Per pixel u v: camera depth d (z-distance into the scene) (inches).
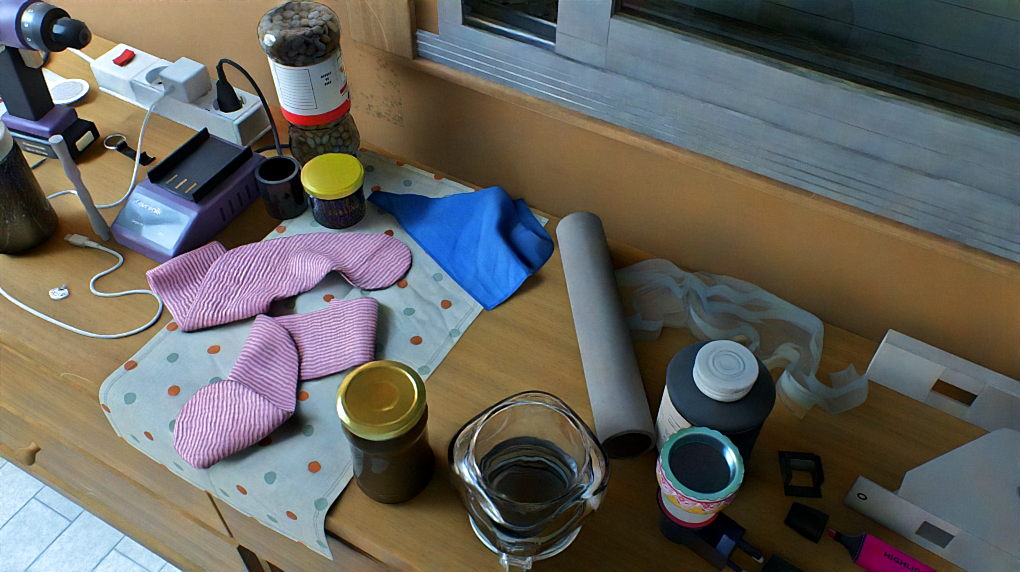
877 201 30.71
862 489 28.15
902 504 27.50
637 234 38.20
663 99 32.39
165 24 45.51
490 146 39.17
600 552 27.91
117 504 46.57
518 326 34.11
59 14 35.30
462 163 40.95
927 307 32.93
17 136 40.09
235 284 34.86
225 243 36.96
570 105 34.90
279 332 32.92
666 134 33.31
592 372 30.76
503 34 35.18
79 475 46.40
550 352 33.27
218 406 30.75
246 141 40.86
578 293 33.11
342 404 25.92
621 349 30.97
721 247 36.18
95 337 33.45
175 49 46.59
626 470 29.90
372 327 33.26
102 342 33.36
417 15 36.03
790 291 35.90
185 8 43.71
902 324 34.10
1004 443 29.16
